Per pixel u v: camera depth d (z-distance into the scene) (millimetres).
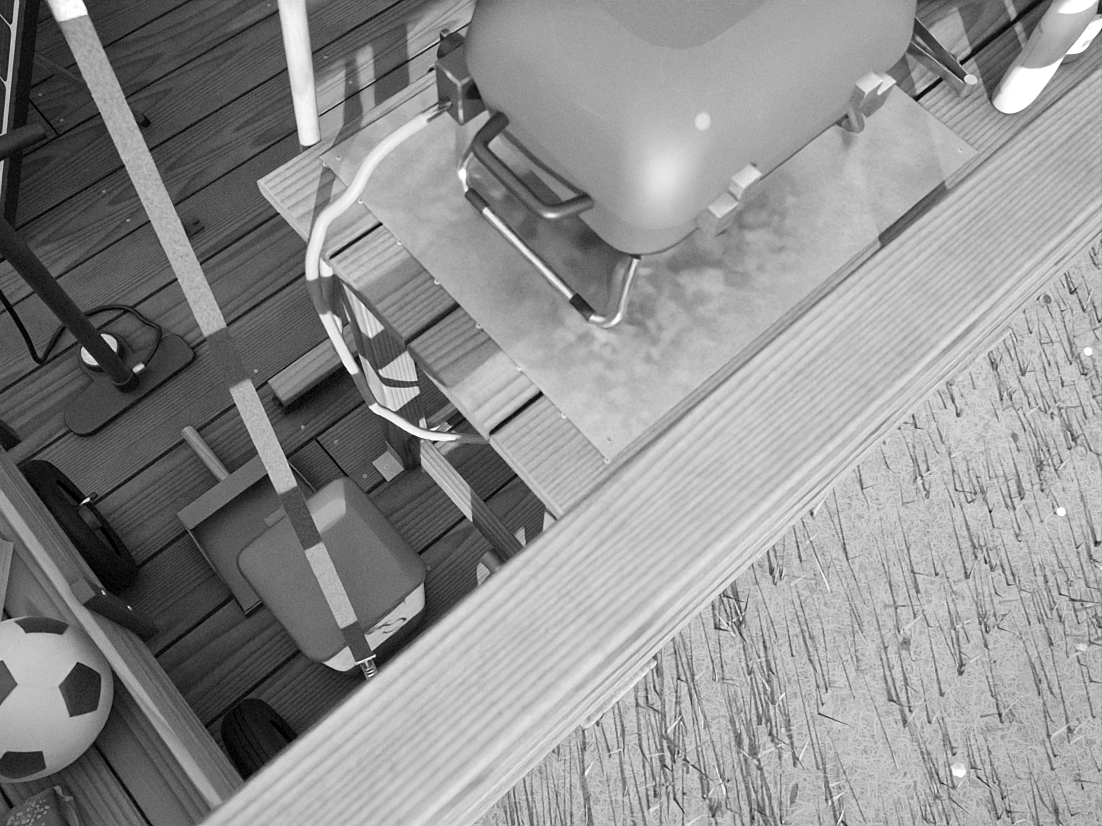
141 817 1259
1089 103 914
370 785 651
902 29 884
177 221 955
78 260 1938
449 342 986
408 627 1623
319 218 991
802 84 833
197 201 2005
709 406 773
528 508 1777
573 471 937
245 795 646
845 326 807
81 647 1205
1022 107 1130
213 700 1621
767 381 784
